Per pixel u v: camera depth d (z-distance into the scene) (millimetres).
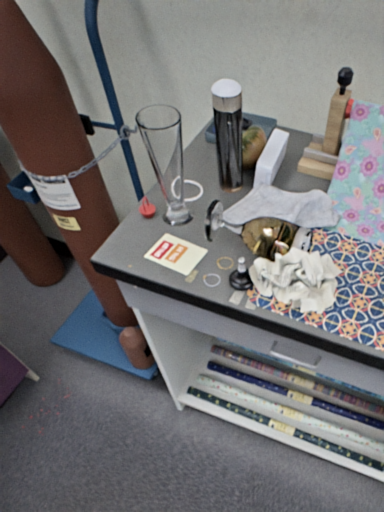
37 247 1545
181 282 672
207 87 901
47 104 772
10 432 1396
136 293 787
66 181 906
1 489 1300
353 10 688
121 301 1310
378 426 1291
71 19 888
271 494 1311
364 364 639
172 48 858
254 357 1441
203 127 898
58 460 1351
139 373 1373
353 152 740
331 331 626
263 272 631
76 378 1506
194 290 664
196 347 1351
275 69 815
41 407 1445
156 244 713
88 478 1324
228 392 1342
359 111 717
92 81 1001
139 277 678
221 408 1340
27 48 709
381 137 714
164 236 723
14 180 1078
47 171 876
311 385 1353
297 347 726
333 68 774
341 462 1258
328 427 1281
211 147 861
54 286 1722
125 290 794
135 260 695
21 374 1381
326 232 736
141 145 1113
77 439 1389
